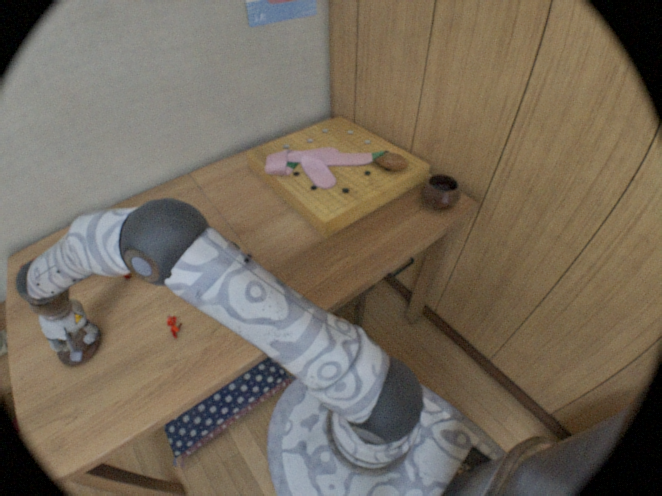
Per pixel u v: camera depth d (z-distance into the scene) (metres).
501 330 1.173
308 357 0.336
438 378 1.338
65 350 0.609
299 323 0.337
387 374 0.384
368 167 1.026
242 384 1.210
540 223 0.855
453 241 1.178
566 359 0.967
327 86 1.335
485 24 0.718
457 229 1.134
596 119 0.618
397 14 0.906
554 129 0.709
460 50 0.808
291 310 0.338
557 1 0.556
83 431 0.551
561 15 0.567
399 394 0.368
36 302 0.440
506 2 0.649
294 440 0.526
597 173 0.669
